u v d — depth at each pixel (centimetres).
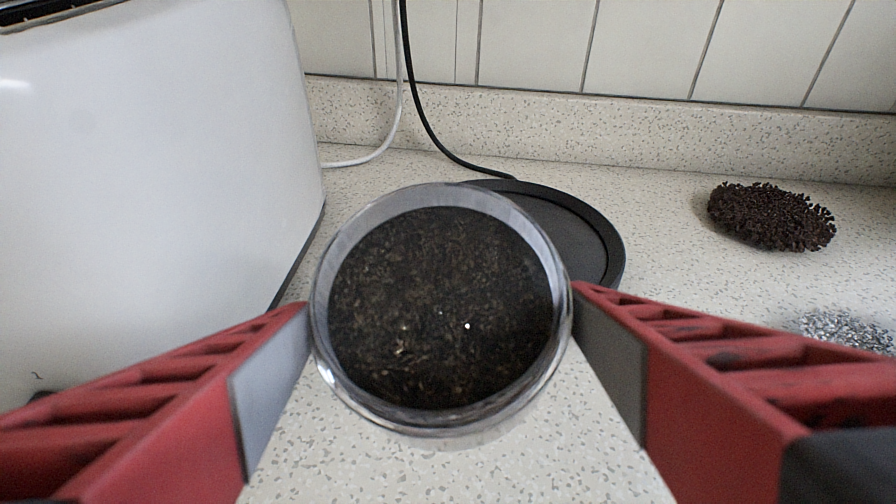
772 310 34.6
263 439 8.1
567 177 49.7
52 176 16.9
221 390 7.0
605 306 9.4
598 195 46.9
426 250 12.1
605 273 35.2
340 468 24.2
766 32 44.1
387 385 10.5
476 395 10.3
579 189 47.8
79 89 17.0
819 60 45.0
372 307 11.4
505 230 12.2
